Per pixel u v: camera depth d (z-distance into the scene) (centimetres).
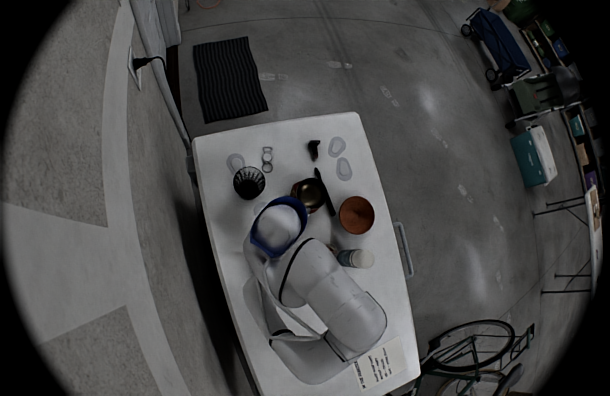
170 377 38.8
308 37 202.1
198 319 82.0
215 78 177.5
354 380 80.7
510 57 209.4
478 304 196.5
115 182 41.2
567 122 309.1
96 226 30.7
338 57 204.4
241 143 86.5
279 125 90.4
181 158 136.7
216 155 84.1
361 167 94.4
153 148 75.8
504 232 217.1
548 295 228.8
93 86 32.9
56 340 14.3
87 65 29.7
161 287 54.7
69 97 24.8
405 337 87.5
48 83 18.9
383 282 89.1
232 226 81.6
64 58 21.8
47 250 17.6
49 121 20.0
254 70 184.5
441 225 198.5
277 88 187.0
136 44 59.6
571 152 306.6
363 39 215.3
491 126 237.7
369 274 88.5
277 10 201.6
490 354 192.8
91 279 25.6
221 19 188.3
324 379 39.5
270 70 188.5
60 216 21.5
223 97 176.4
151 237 57.6
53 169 21.0
